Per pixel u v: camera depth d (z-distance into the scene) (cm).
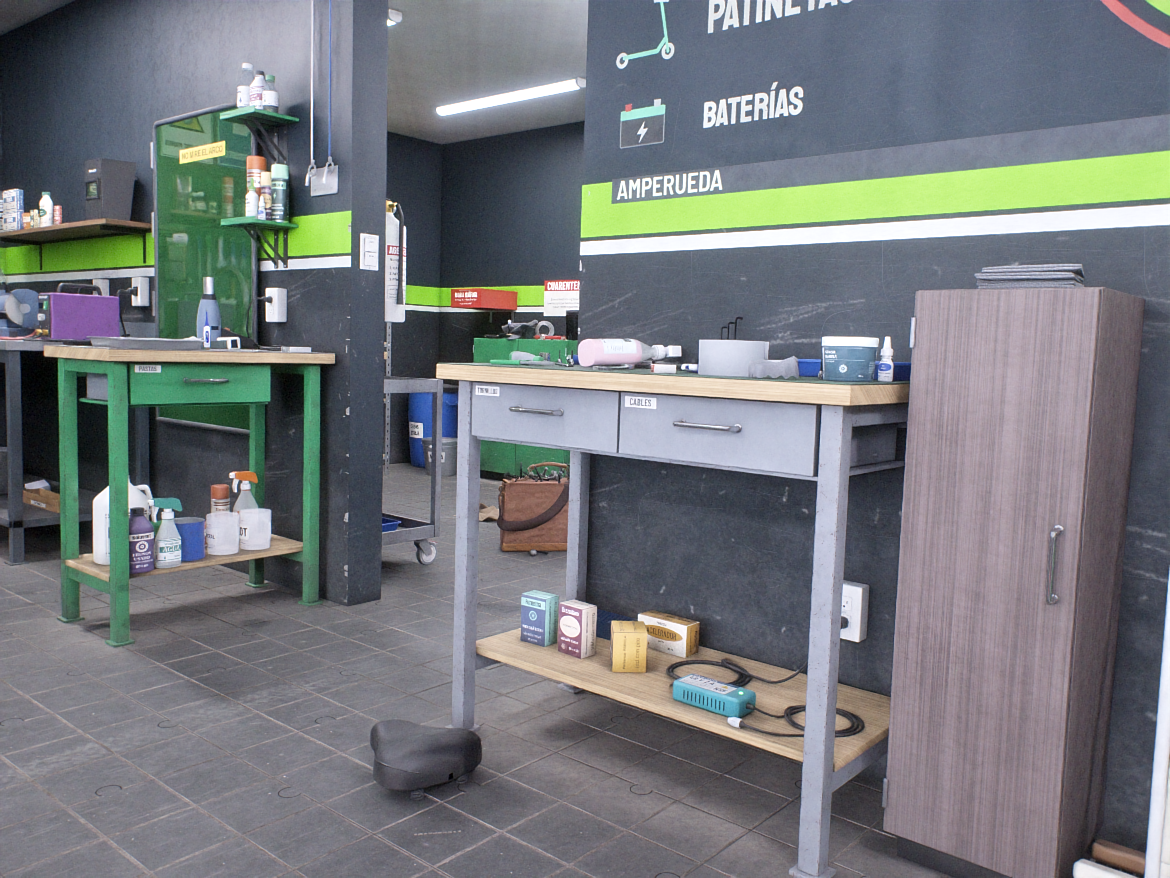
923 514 164.6
